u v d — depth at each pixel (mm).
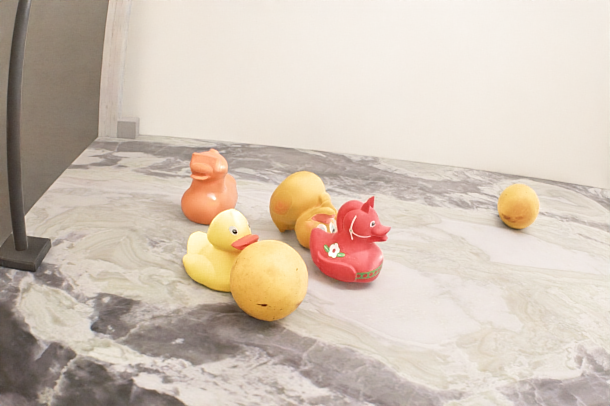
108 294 443
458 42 966
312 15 909
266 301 416
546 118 1063
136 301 442
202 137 975
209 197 607
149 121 945
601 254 727
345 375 396
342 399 368
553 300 561
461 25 952
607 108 1075
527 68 1008
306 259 577
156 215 622
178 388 349
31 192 1653
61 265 470
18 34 367
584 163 1127
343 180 865
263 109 971
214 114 960
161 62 903
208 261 481
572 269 656
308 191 584
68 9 1417
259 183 789
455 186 939
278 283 415
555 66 1013
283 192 585
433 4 928
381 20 930
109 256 507
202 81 931
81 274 464
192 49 902
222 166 604
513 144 1077
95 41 1487
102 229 561
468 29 957
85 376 334
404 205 795
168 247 550
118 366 355
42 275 444
